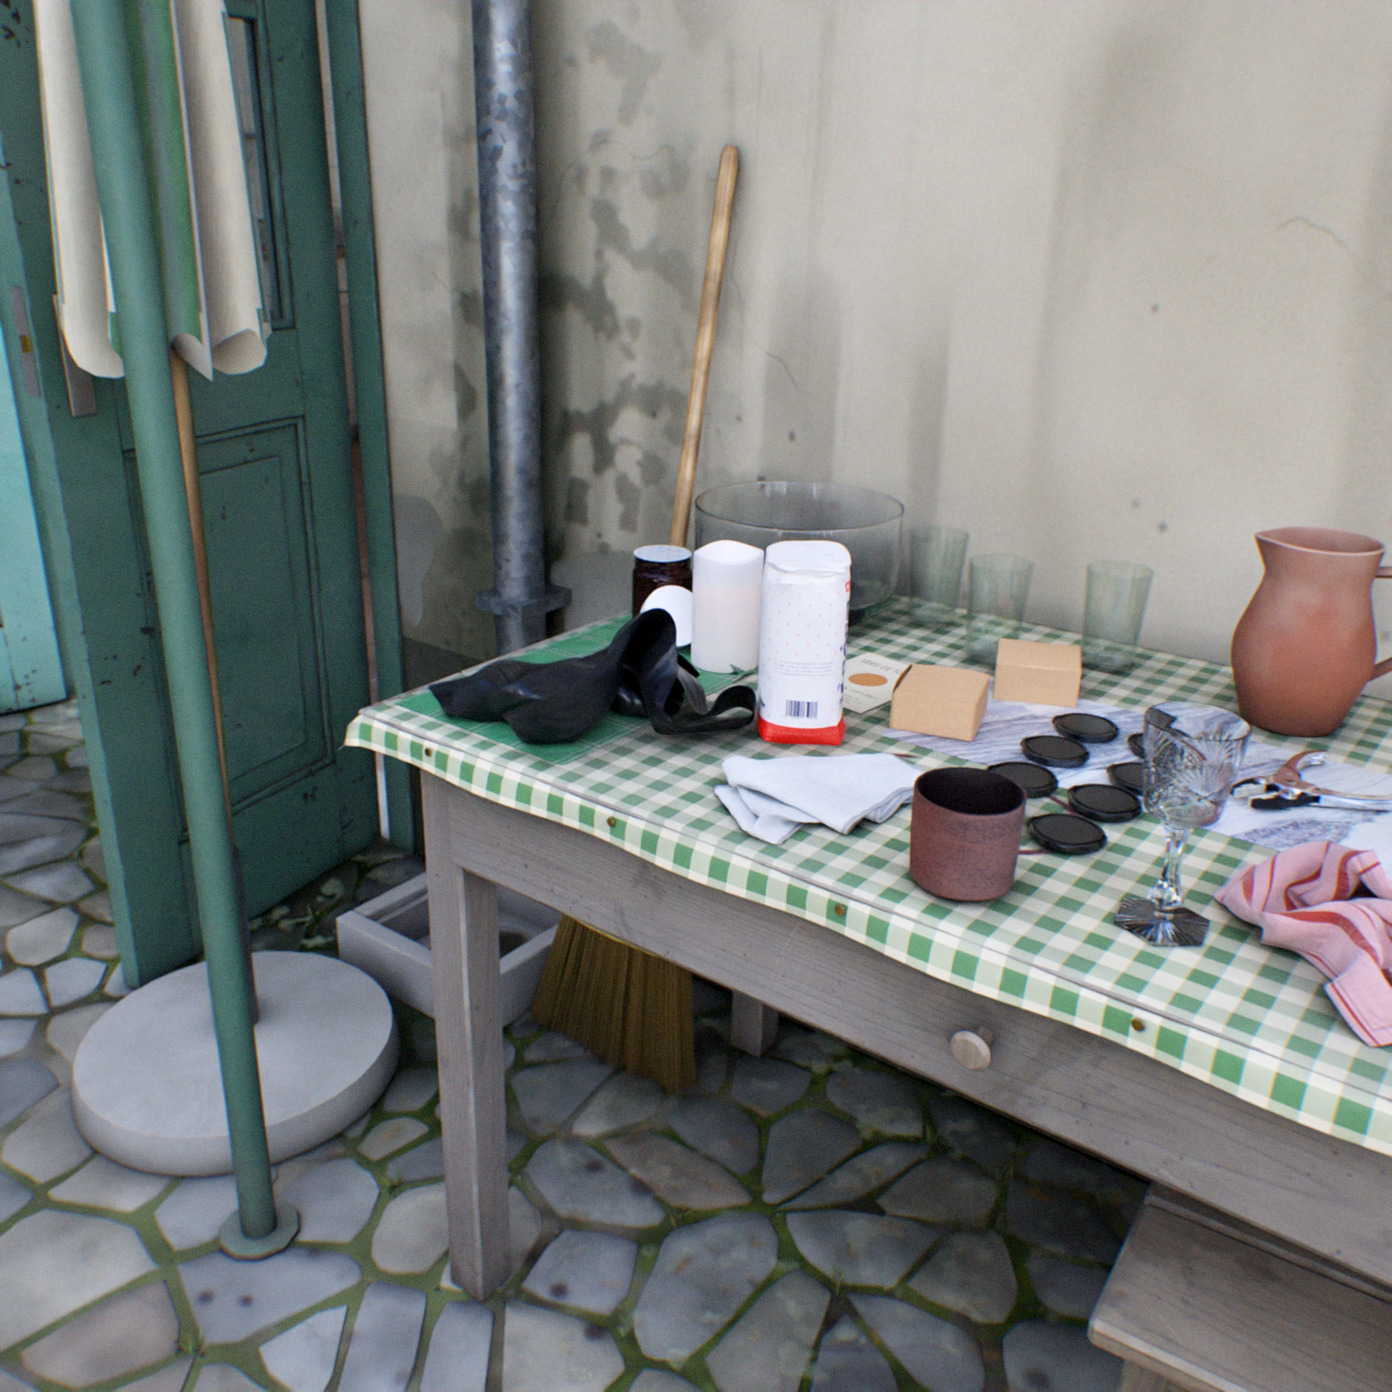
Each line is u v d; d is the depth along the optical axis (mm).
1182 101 1366
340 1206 1698
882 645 1501
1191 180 1382
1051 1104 958
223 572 2106
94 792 1998
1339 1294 1025
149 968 2119
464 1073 1439
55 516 1831
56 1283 1577
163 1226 1662
